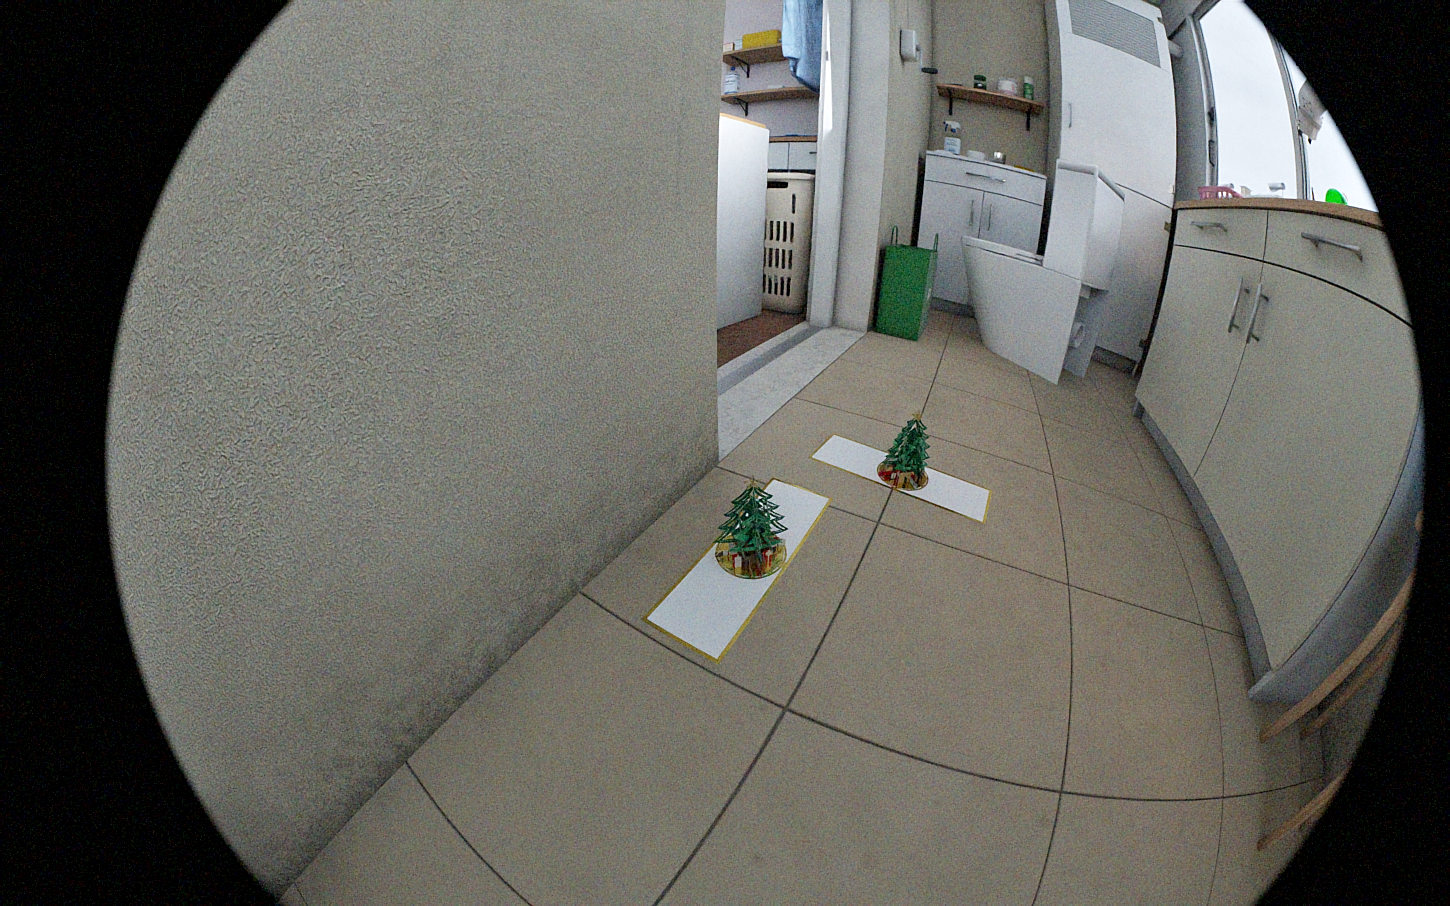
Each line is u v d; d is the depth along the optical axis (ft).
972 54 4.368
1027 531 1.998
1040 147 4.868
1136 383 4.708
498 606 1.204
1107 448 2.851
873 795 0.974
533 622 1.379
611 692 1.246
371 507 0.724
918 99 4.474
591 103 0.886
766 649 1.448
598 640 1.421
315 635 0.548
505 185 0.800
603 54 0.804
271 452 0.428
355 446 0.656
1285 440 0.965
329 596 0.604
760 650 1.443
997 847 0.744
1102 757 0.906
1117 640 1.339
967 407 3.275
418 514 0.870
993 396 3.531
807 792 0.994
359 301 0.568
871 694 1.288
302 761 0.382
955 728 1.145
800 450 2.594
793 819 0.917
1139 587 1.578
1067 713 1.107
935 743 1.107
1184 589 1.500
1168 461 2.723
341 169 0.372
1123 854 0.530
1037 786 0.895
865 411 3.087
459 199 0.701
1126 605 1.497
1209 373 1.934
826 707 1.250
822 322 4.885
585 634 1.435
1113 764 0.864
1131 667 1.201
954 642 1.455
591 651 1.375
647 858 0.772
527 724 1.079
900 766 1.052
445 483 0.940
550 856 0.707
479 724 1.027
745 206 4.258
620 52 0.847
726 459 2.481
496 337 0.975
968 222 5.457
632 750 1.076
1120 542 1.884
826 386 3.440
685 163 1.369
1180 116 2.576
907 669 1.367
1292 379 0.887
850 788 1.000
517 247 0.925
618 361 1.467
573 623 1.470
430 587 0.933
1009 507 2.174
